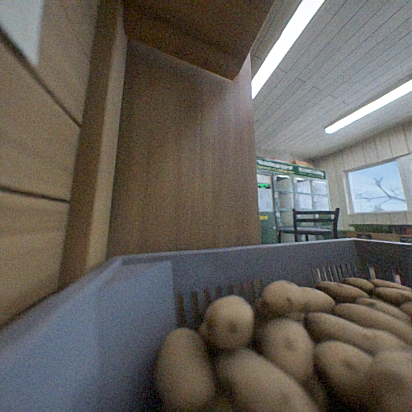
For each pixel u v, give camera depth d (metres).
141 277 0.137
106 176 0.171
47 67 0.108
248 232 0.291
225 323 0.105
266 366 0.098
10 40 0.082
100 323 0.098
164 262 0.173
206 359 0.106
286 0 0.722
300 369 0.101
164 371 0.097
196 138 0.278
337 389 0.092
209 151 0.285
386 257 0.285
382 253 0.291
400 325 0.134
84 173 0.147
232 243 0.274
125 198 0.218
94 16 0.169
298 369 0.101
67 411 0.065
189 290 0.178
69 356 0.070
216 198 0.275
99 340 0.097
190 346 0.111
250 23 0.225
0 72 0.078
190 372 0.094
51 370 0.059
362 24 0.810
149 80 0.260
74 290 0.088
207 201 0.267
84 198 0.144
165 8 0.209
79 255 0.137
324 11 0.760
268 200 1.487
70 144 0.137
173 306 0.166
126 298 0.119
